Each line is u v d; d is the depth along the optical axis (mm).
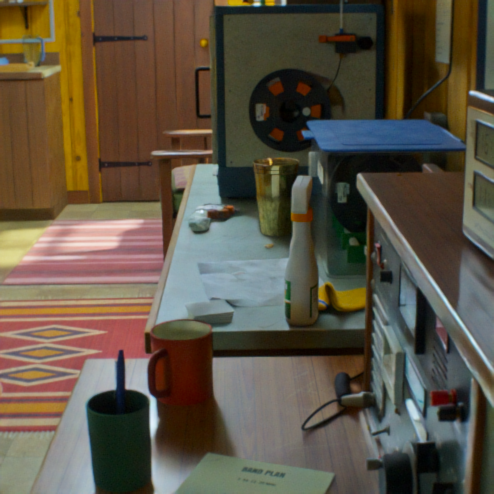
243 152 2294
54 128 5468
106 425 935
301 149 2216
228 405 1168
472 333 550
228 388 1220
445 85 2036
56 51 5639
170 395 1162
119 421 933
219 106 2262
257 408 1159
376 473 991
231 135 2283
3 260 4603
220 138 2282
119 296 4014
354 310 1485
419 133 1752
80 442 1071
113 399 996
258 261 1777
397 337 904
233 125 2276
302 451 1044
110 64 5668
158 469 1007
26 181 5310
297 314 1413
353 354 1473
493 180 666
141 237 4997
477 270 679
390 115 2804
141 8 5581
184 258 1808
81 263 4511
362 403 1056
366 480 977
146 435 958
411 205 897
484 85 818
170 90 5716
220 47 2224
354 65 2241
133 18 5597
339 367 1285
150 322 1447
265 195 1944
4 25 5592
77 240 4953
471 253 725
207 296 1570
